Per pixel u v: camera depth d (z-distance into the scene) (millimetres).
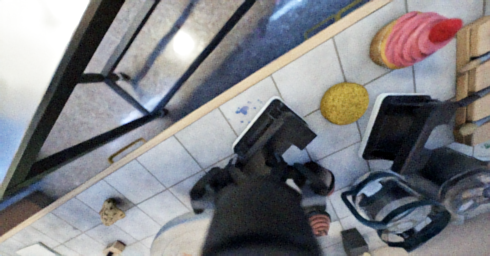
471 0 186
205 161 285
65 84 266
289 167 187
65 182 1429
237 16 742
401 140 259
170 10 891
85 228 364
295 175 181
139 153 275
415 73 223
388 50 182
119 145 1268
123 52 812
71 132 1212
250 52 991
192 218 175
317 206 137
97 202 327
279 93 234
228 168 186
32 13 198
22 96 244
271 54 997
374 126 247
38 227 361
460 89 228
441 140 273
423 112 185
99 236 377
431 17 151
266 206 82
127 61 1002
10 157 294
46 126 306
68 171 1375
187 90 1087
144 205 332
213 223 85
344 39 204
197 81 1062
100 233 372
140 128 1205
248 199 88
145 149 272
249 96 235
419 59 171
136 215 345
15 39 210
